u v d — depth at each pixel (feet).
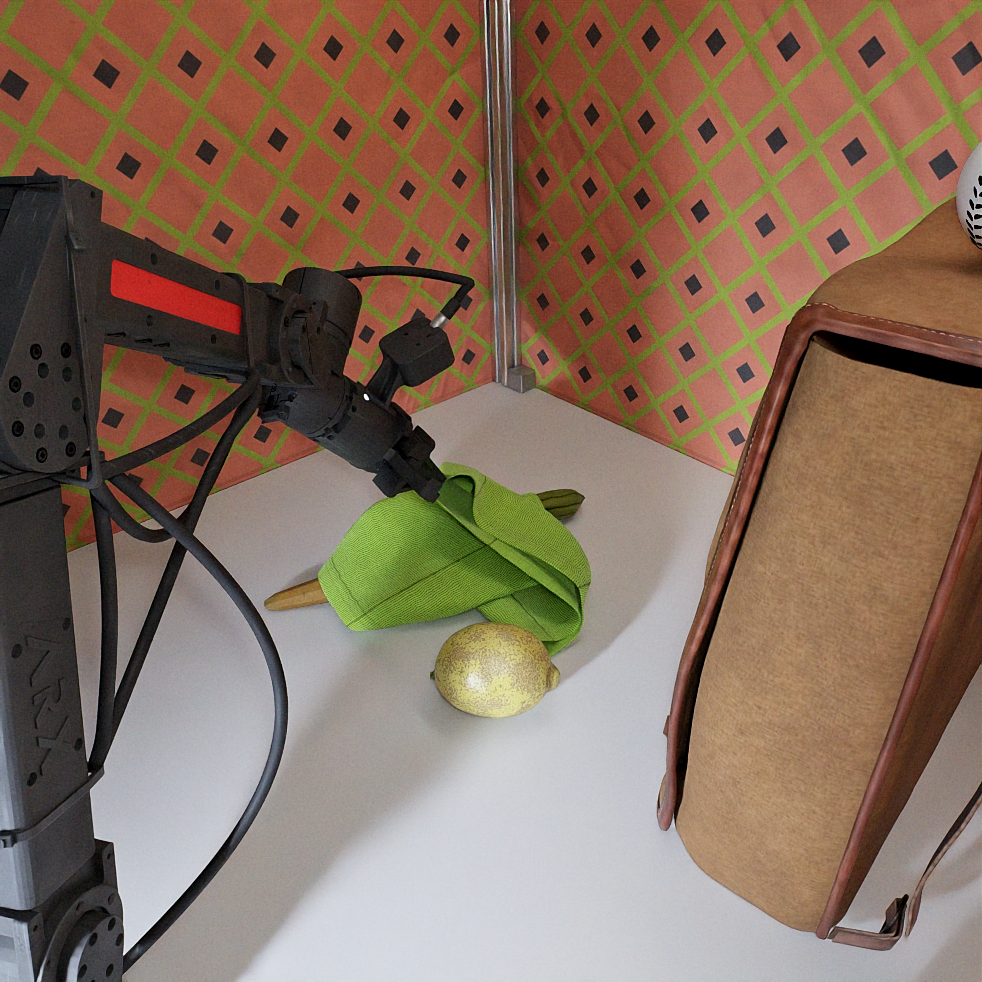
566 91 3.088
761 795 1.545
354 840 1.924
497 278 3.665
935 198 2.269
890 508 1.236
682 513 2.983
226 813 1.996
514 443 3.442
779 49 2.436
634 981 1.639
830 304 1.227
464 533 2.688
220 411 1.483
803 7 2.339
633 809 1.970
